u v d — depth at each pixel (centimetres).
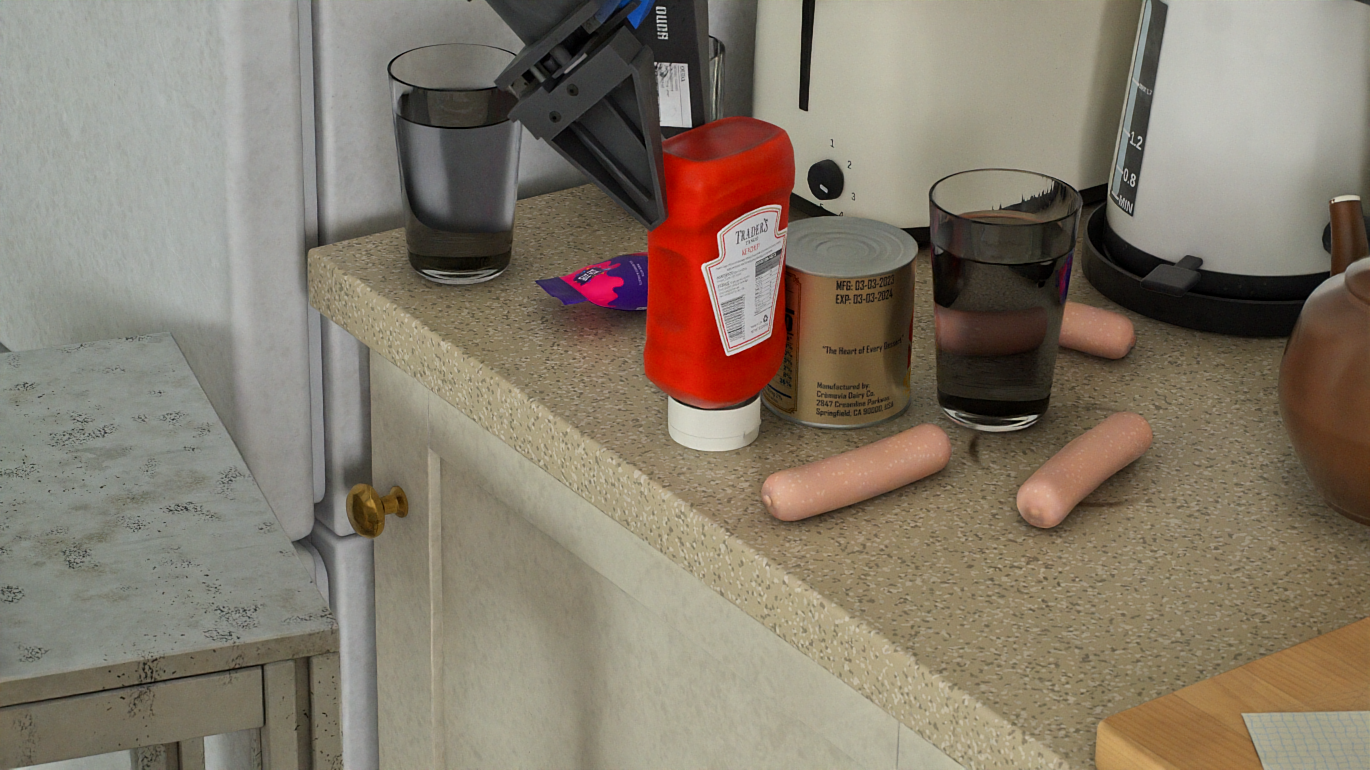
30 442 193.9
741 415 179.5
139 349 205.5
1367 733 150.7
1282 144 191.2
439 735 213.9
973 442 181.4
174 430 195.6
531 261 202.5
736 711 184.0
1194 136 192.5
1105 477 175.8
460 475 204.3
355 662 223.9
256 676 175.2
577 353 190.8
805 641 167.6
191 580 179.5
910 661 160.6
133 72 213.6
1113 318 190.2
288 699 176.2
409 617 212.6
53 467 191.1
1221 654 161.4
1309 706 152.9
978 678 159.0
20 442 193.9
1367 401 168.4
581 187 213.2
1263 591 167.1
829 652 166.0
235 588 178.8
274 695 175.8
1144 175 195.7
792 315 180.9
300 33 205.5
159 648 173.0
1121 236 198.5
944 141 202.2
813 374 181.6
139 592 178.3
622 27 168.5
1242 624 164.1
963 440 181.7
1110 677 159.3
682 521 174.7
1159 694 158.0
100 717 173.0
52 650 172.6
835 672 166.0
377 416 209.9
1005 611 164.9
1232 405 186.2
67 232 228.4
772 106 208.4
